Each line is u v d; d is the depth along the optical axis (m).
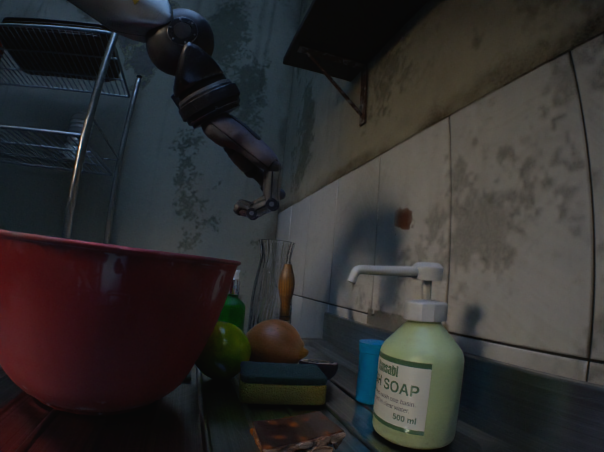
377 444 0.270
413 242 0.519
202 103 0.310
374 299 0.608
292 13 1.526
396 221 0.570
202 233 1.300
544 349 0.283
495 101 0.379
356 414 0.341
